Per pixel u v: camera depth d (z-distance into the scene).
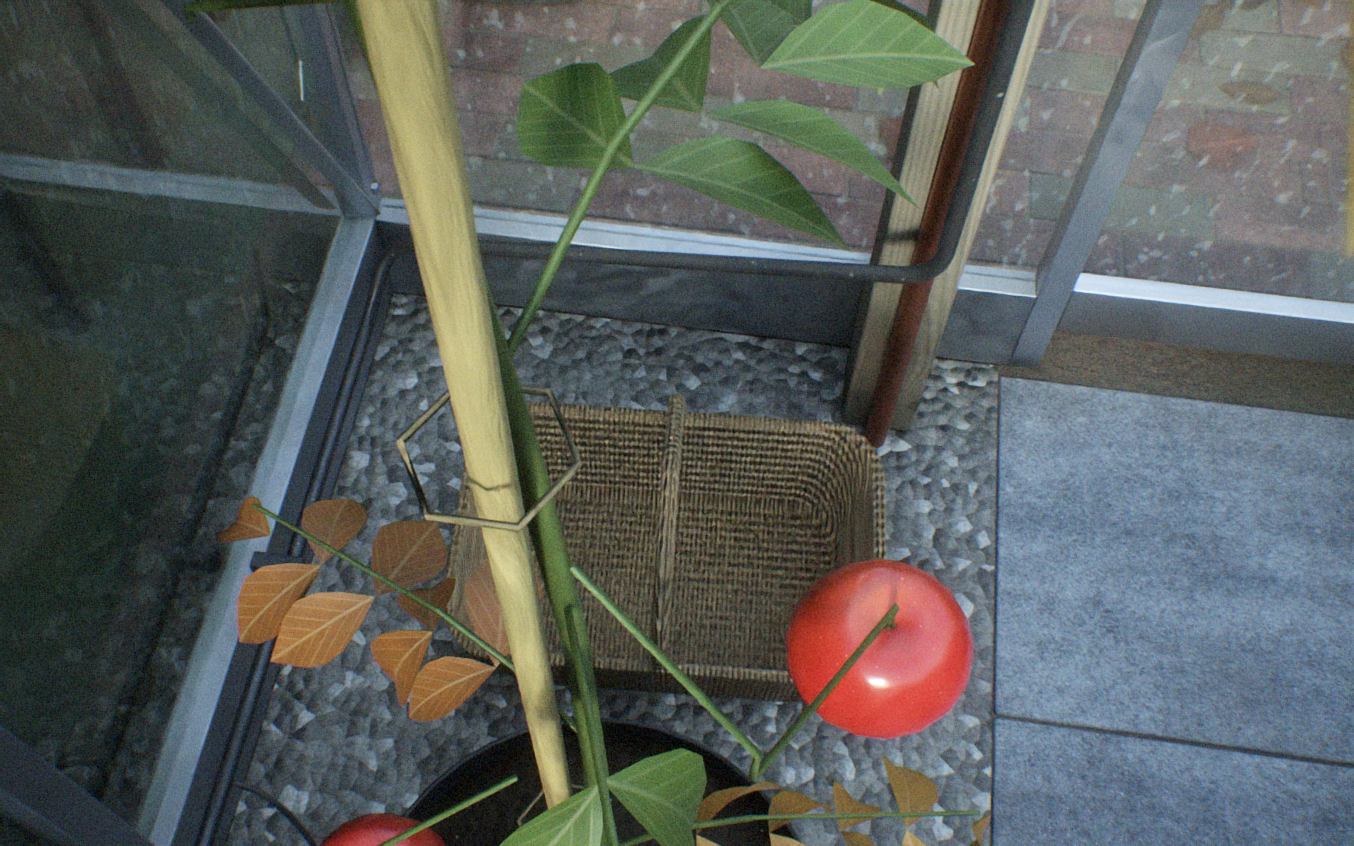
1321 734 1.182
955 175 0.987
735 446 1.231
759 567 1.257
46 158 1.023
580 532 1.276
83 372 1.133
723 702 1.200
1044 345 1.343
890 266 1.011
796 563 1.259
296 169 1.529
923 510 1.299
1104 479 1.314
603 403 1.363
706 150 0.324
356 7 0.202
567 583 0.380
